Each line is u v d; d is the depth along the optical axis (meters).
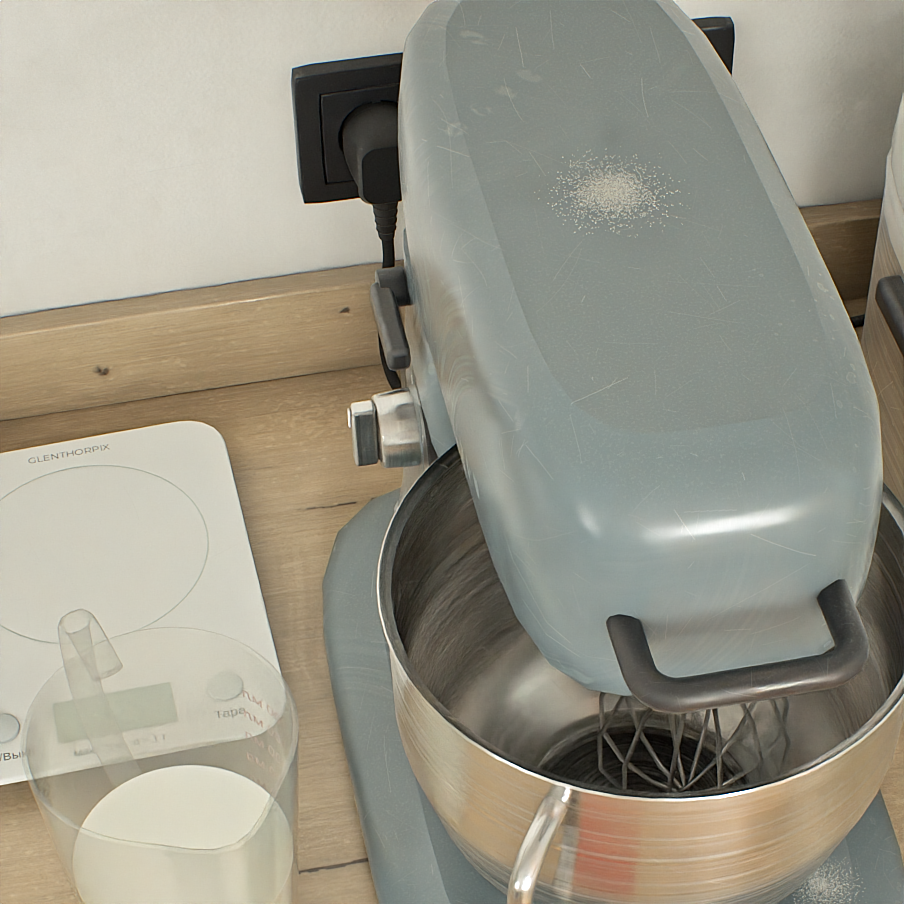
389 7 1.073
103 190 1.120
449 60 0.858
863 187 1.227
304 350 1.209
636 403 0.736
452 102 0.841
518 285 0.773
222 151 1.118
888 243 1.051
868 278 1.256
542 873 0.855
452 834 0.897
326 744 1.063
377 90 1.099
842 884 0.970
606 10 0.880
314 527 1.151
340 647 1.061
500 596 0.980
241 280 1.185
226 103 1.096
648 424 0.730
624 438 0.727
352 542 1.101
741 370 0.747
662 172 0.814
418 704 0.842
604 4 0.883
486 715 0.986
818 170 1.211
